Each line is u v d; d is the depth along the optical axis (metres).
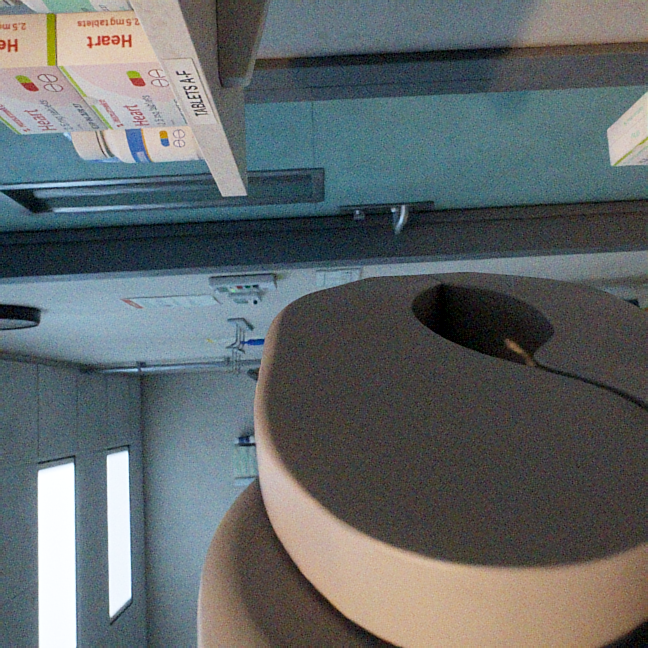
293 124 1.119
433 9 0.639
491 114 1.124
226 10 0.365
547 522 0.064
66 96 0.359
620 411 0.083
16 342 3.072
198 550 5.864
